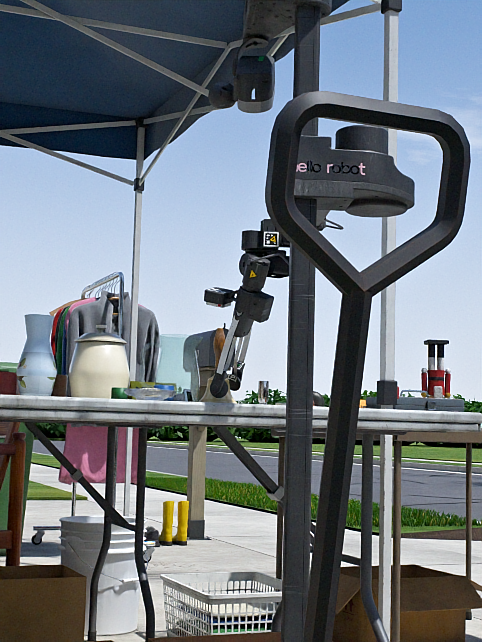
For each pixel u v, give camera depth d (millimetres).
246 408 1990
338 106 559
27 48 4519
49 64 4635
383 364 2703
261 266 2020
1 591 2969
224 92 1729
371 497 2300
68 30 4414
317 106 555
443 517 8075
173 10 3910
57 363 5524
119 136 5048
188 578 3480
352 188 1582
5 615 2968
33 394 2719
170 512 6059
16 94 4798
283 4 1622
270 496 2412
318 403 2560
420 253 589
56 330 5607
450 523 7679
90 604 3304
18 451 3767
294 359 1564
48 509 8410
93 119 5001
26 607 2994
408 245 590
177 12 3914
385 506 2662
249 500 9476
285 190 553
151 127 4988
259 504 9253
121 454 5474
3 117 4837
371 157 1594
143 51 4349
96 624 3396
